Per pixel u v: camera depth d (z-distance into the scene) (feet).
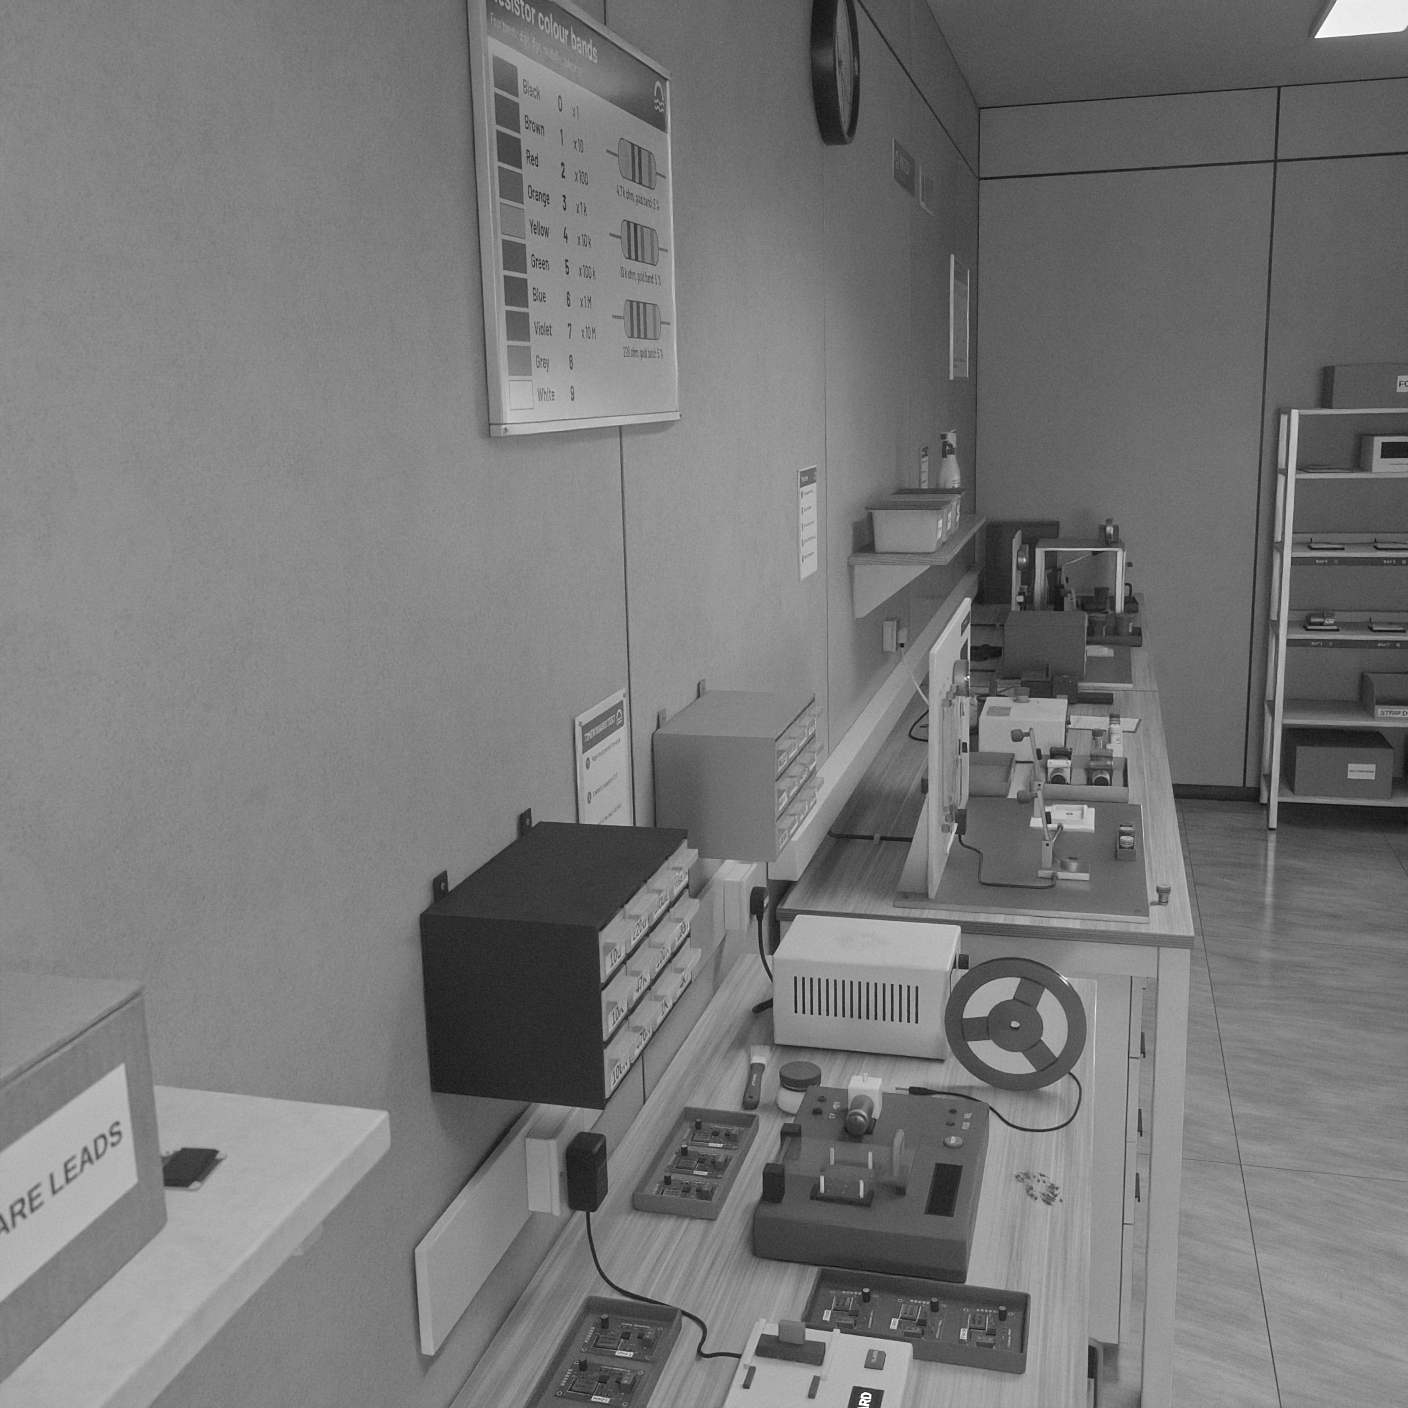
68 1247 1.594
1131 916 8.167
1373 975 14.798
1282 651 19.088
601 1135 4.942
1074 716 13.164
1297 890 17.290
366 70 3.729
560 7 4.891
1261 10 15.105
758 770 6.159
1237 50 16.935
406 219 3.962
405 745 4.045
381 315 3.842
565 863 4.549
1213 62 17.549
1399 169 18.899
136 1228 1.714
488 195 4.376
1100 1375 5.770
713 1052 6.707
